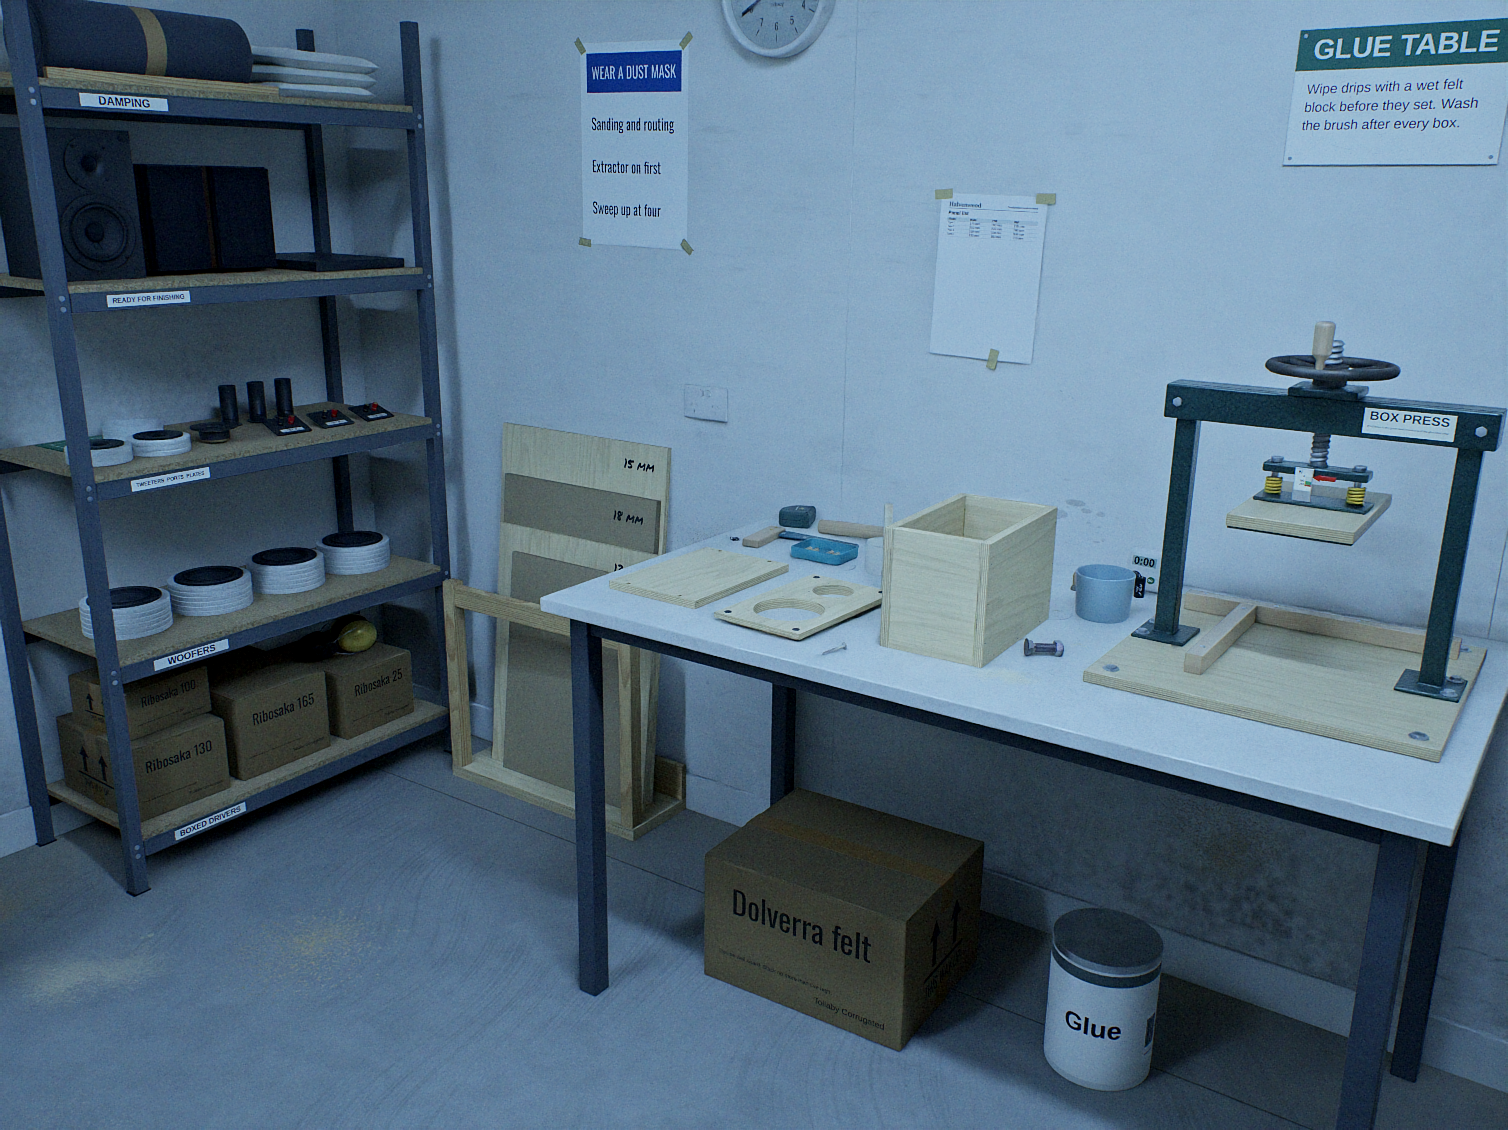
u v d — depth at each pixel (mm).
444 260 3223
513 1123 2107
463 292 3211
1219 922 2453
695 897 2772
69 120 2763
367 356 3470
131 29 2477
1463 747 1675
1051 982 2240
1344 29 2001
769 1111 2140
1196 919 2478
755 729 2995
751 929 2409
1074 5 2224
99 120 2814
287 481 3356
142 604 2765
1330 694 1794
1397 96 1981
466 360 3260
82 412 2482
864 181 2522
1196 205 2184
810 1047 2299
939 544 1911
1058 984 2210
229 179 2755
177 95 2532
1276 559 2241
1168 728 1718
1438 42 1936
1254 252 2149
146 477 2609
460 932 2634
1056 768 2574
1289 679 1847
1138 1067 2203
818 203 2590
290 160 3206
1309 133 2059
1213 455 2261
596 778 2317
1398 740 1648
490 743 3515
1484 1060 2226
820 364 2672
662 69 2728
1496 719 1777
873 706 1928
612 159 2855
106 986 2451
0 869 2857
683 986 2466
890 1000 2272
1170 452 2302
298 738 3089
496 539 3347
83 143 2484
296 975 2488
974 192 2400
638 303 2907
